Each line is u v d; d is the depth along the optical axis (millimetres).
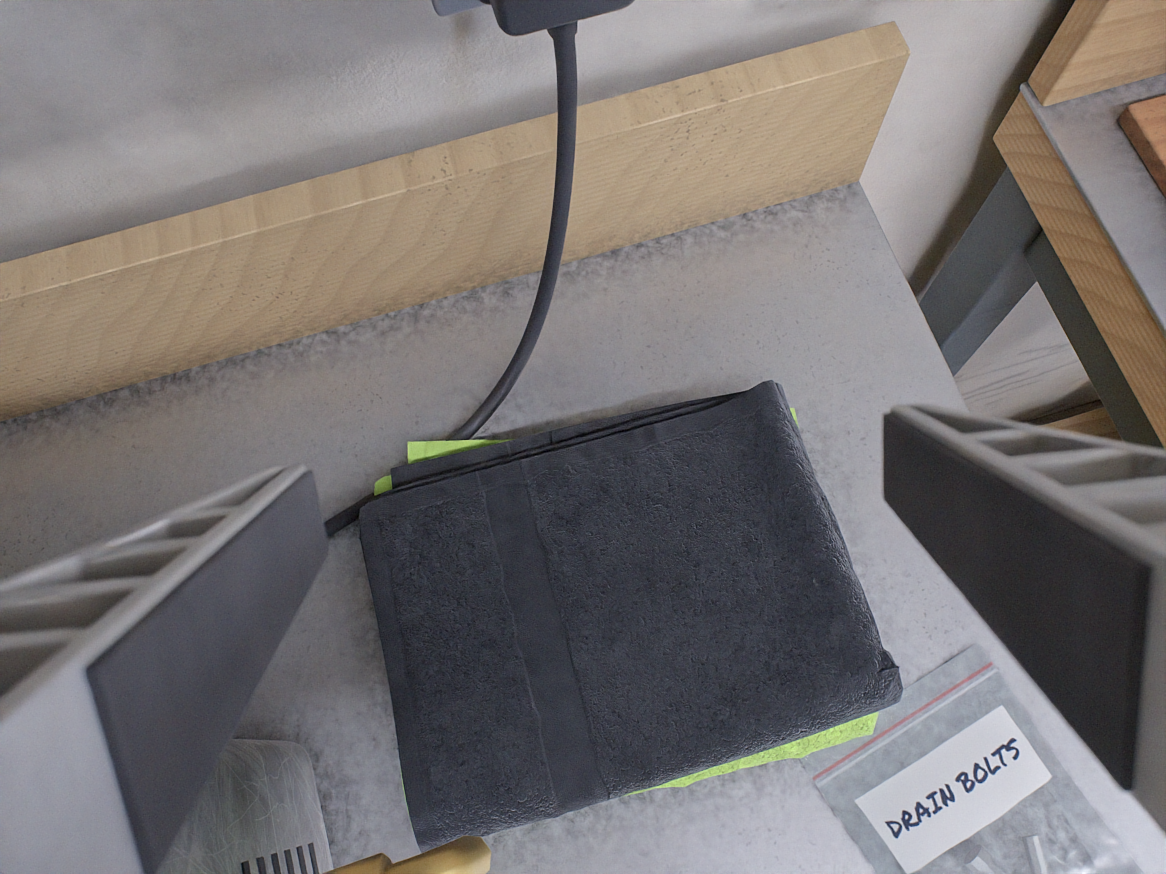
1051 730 362
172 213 383
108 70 309
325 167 383
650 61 380
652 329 433
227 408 430
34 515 417
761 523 365
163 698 67
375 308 435
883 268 437
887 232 590
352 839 362
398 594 365
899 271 436
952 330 612
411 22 326
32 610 71
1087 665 64
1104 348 468
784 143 405
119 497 417
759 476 371
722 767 353
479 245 411
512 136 366
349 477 415
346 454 419
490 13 333
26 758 52
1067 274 481
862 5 385
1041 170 454
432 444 404
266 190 386
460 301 443
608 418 396
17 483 423
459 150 365
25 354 389
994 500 77
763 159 412
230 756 287
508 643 355
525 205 393
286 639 391
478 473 380
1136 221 416
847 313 430
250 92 335
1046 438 87
